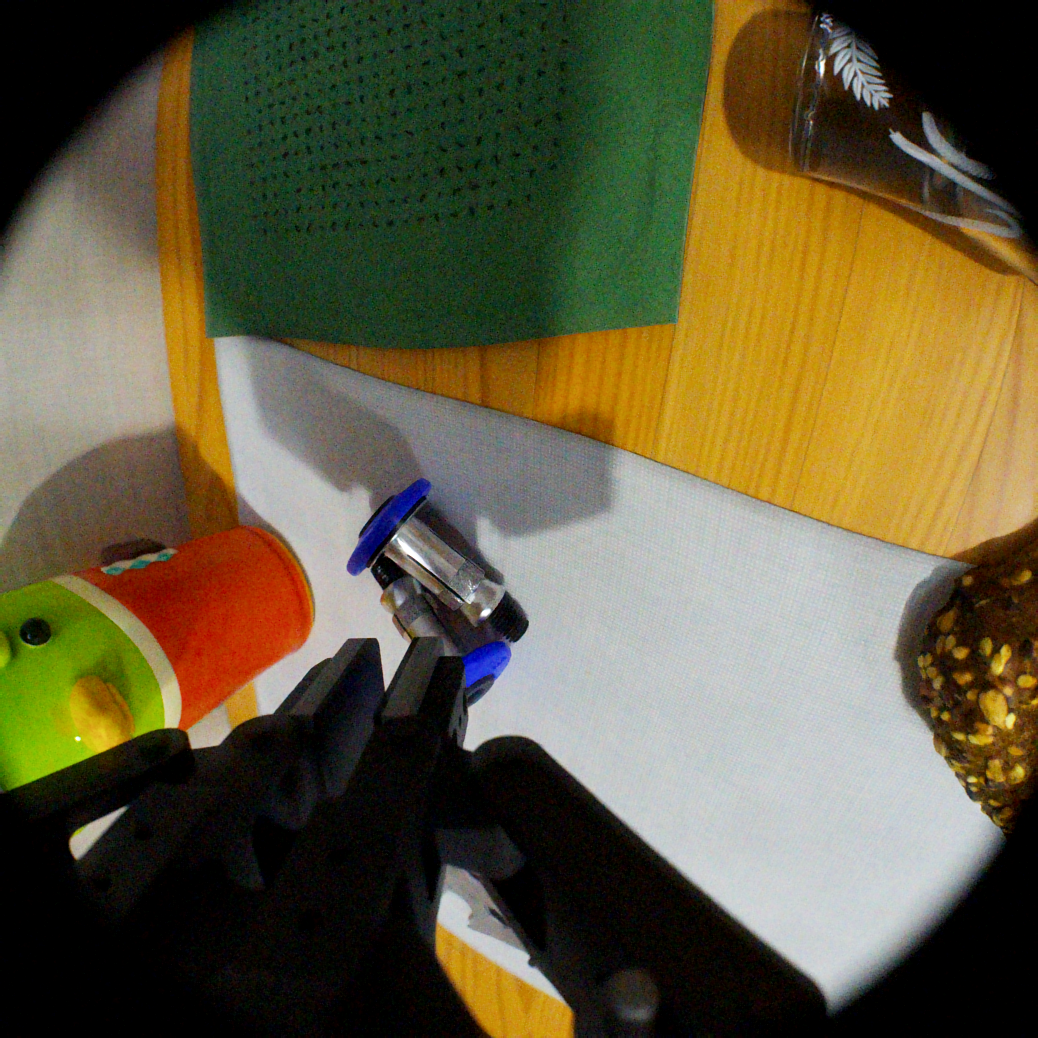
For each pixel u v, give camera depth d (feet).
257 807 0.239
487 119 0.427
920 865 0.444
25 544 0.668
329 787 0.318
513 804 0.226
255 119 0.547
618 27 0.352
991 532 0.350
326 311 0.576
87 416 0.712
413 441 0.589
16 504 0.646
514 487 0.542
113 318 0.708
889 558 0.391
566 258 0.431
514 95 0.410
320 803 0.207
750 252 0.378
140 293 0.733
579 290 0.434
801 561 0.426
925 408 0.352
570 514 0.519
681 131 0.357
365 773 0.249
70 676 0.464
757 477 0.427
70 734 0.449
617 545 0.505
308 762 0.297
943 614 0.360
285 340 0.645
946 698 0.343
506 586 0.589
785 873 0.524
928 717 0.408
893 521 0.384
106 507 0.771
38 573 0.693
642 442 0.465
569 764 0.626
